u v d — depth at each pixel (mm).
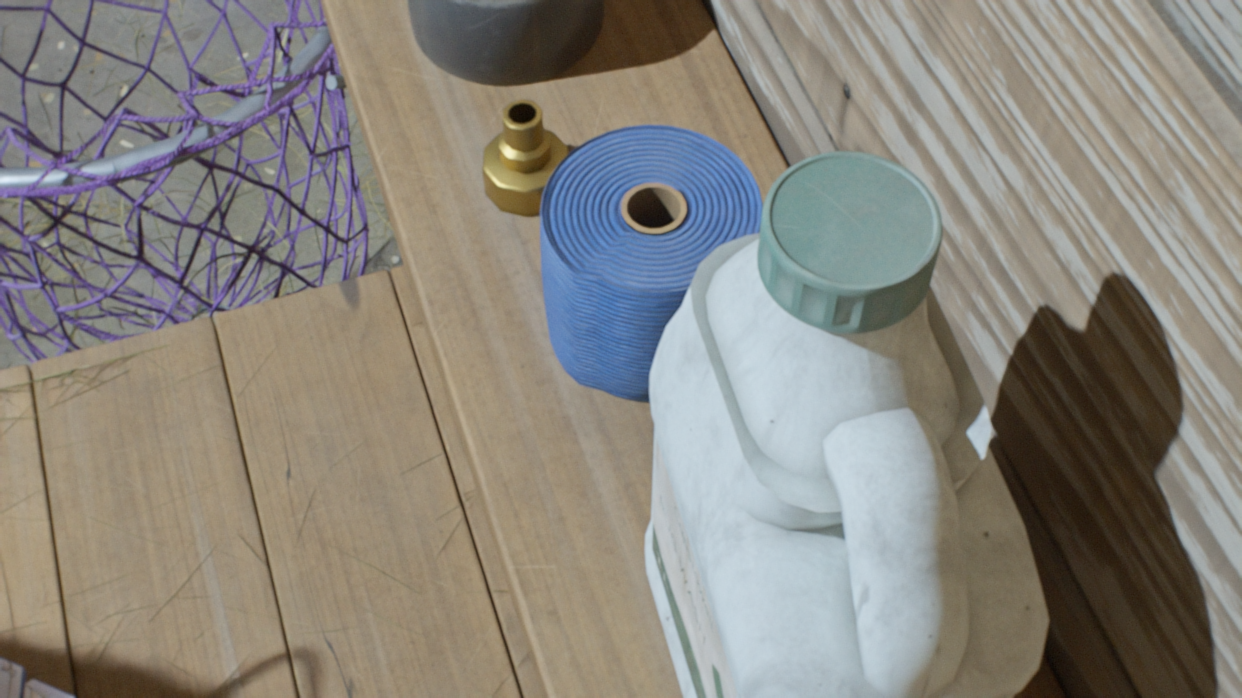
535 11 646
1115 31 384
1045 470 492
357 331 1196
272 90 1230
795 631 385
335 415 1153
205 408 1158
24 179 1198
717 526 400
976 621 389
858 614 379
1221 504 395
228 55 2578
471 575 1077
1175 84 365
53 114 2506
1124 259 410
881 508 363
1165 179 380
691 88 677
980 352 517
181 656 1046
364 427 1147
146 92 2532
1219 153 356
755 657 389
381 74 684
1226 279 367
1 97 2529
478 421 581
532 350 599
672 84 679
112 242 2355
